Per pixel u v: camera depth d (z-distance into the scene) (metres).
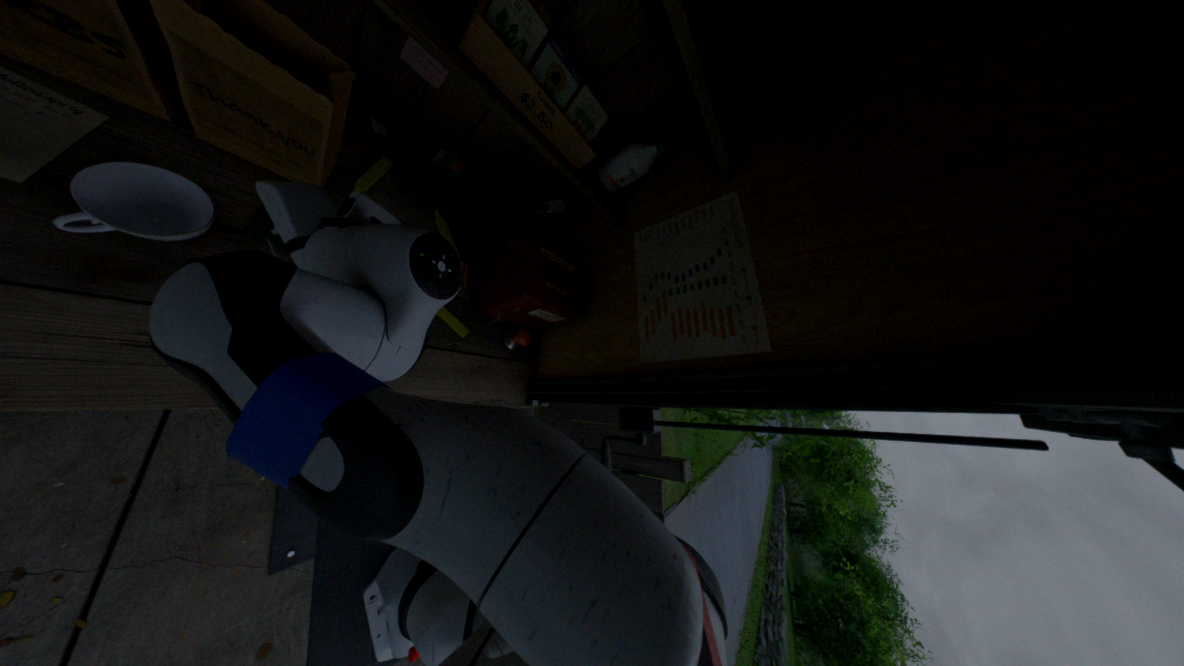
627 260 0.675
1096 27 0.261
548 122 0.462
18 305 0.234
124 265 0.286
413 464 0.119
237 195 0.369
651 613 0.109
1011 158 0.288
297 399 0.116
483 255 0.724
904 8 0.387
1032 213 0.270
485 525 0.124
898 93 0.374
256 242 0.380
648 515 0.150
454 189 0.609
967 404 0.275
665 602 0.113
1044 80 0.280
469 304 0.666
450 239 0.638
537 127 0.471
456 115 0.589
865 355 0.343
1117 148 0.240
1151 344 0.211
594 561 0.117
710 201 0.554
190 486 0.702
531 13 0.365
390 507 0.111
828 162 0.420
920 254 0.326
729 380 0.454
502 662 0.266
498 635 0.323
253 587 0.756
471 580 0.121
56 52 0.247
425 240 0.233
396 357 0.248
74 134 0.269
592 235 0.787
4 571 0.495
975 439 0.281
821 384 0.368
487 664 0.270
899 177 0.355
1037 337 0.253
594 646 0.102
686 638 0.108
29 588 0.511
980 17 0.327
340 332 0.198
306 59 0.317
